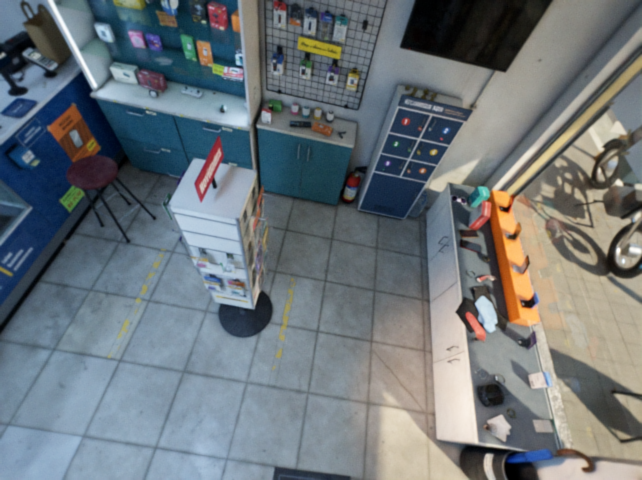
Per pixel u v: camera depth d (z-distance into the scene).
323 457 1.996
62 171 2.278
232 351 2.253
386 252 2.923
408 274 2.830
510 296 2.142
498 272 2.308
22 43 2.181
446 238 2.554
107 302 2.302
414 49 1.943
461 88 2.192
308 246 2.827
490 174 2.814
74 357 2.082
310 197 2.985
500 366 1.925
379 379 2.304
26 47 2.212
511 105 2.246
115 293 2.345
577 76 2.020
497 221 2.470
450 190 2.702
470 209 2.616
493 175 2.788
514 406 1.809
